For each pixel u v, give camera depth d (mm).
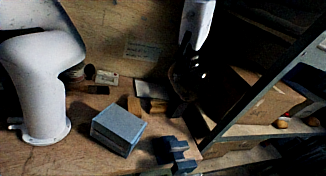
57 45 329
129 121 519
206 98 817
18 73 295
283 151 1653
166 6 674
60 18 361
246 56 1101
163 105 722
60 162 427
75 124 529
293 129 1017
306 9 488
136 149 548
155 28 728
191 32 294
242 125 804
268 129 882
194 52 386
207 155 1021
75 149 468
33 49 288
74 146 473
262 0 607
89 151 479
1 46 277
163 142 570
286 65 429
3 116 465
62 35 353
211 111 771
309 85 1377
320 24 379
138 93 778
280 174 2057
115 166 475
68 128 498
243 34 954
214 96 764
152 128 652
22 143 429
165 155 545
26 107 364
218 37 915
